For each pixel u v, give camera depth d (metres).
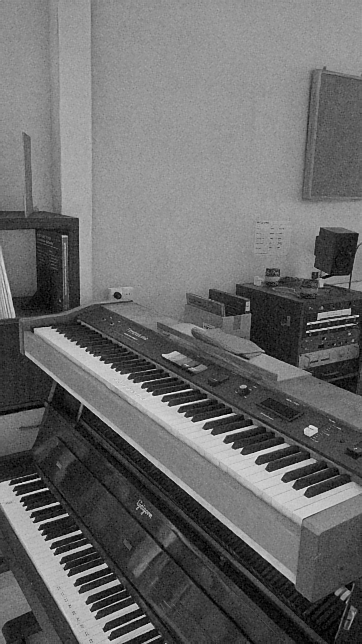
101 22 2.528
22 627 2.012
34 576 1.407
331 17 3.267
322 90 3.274
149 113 2.763
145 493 1.362
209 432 1.122
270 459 1.017
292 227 3.481
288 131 3.284
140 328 1.718
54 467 1.744
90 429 1.827
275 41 3.084
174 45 2.753
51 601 1.327
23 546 1.532
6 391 2.243
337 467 0.981
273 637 1.000
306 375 1.327
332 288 3.269
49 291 2.359
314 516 0.814
